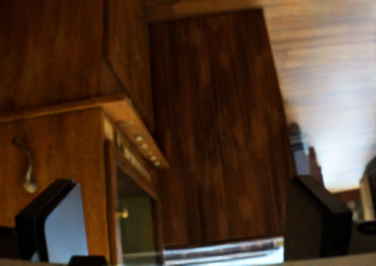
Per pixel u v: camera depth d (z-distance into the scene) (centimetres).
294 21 241.5
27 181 114.3
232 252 319.5
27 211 9.3
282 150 198.3
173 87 215.8
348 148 527.9
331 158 566.7
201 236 188.7
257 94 209.4
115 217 113.5
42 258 9.1
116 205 116.6
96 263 5.6
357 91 350.8
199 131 206.2
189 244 188.4
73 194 11.8
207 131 205.7
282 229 185.5
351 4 226.1
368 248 7.4
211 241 187.7
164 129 208.6
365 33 258.2
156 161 183.5
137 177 149.8
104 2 138.7
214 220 190.6
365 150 549.9
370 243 7.7
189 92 213.9
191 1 215.7
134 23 182.6
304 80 321.0
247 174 196.3
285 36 257.3
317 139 473.0
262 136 201.8
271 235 185.2
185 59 220.7
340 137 476.4
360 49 279.0
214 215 191.4
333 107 382.0
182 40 225.0
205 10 224.7
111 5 140.9
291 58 285.5
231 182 195.9
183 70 218.6
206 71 216.9
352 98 365.2
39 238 9.0
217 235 188.1
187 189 197.0
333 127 438.2
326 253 9.2
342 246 8.9
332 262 5.6
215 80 214.6
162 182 199.5
